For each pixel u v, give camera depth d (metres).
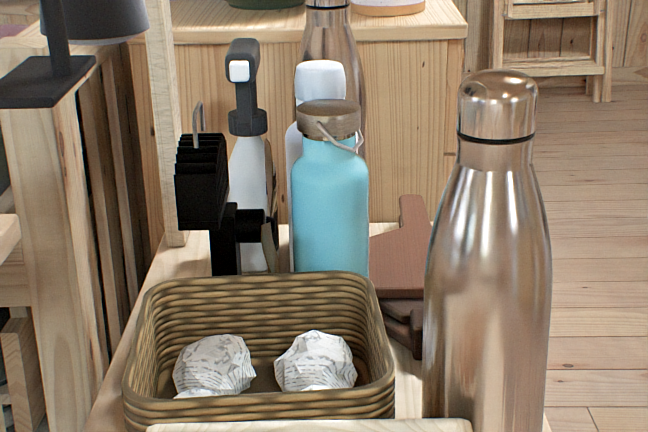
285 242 1.086
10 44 0.993
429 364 0.608
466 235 0.558
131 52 1.195
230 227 0.858
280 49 1.192
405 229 1.022
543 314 0.581
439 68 1.201
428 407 0.620
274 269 0.896
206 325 0.813
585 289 2.309
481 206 0.553
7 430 1.255
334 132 0.785
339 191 0.798
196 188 0.813
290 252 0.983
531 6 3.716
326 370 0.749
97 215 1.304
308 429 0.581
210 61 1.198
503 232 0.552
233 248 0.866
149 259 1.630
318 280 0.804
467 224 0.557
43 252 1.065
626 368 1.977
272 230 0.873
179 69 1.203
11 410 1.255
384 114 1.225
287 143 0.932
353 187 0.802
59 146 1.022
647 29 3.965
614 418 1.815
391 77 1.206
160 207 1.275
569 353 2.034
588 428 1.786
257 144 0.979
